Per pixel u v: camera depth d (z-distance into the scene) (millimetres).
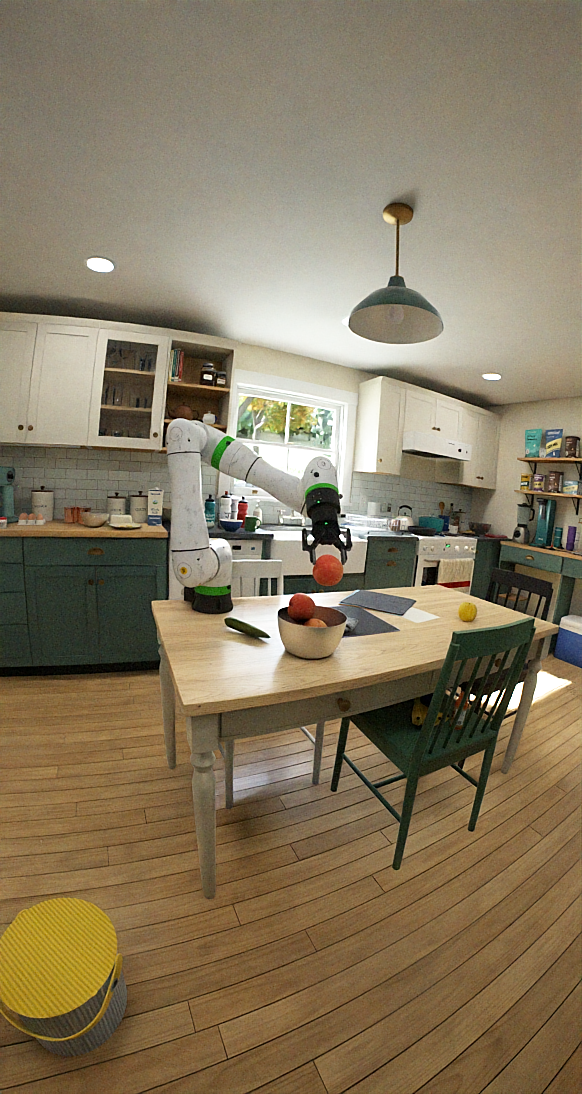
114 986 499
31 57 527
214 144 898
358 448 3326
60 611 1995
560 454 3147
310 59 605
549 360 2330
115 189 1072
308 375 3080
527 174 862
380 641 1195
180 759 1551
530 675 1450
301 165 991
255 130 844
